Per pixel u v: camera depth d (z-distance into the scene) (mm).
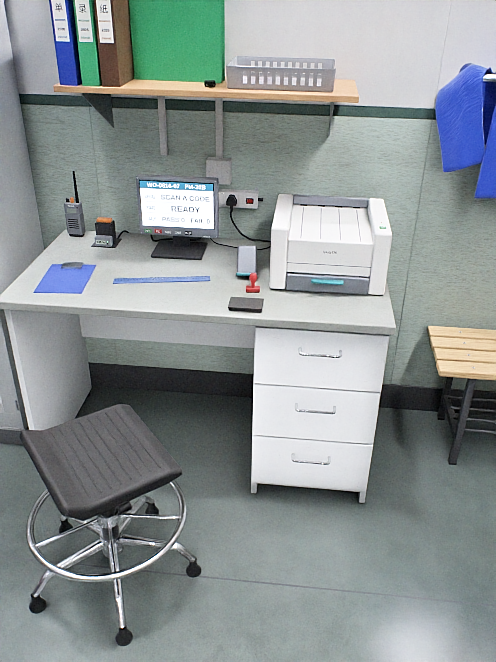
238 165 2234
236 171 2246
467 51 1976
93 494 1573
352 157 2179
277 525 2115
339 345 1847
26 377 2077
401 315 2469
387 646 1744
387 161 2173
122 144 2239
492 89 1973
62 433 1771
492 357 2250
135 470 1649
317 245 1882
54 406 2335
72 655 1707
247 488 2262
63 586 1895
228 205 2253
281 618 1814
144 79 1961
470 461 2404
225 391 2730
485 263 2324
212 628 1783
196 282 2015
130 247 2254
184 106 2150
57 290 1944
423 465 2381
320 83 1935
